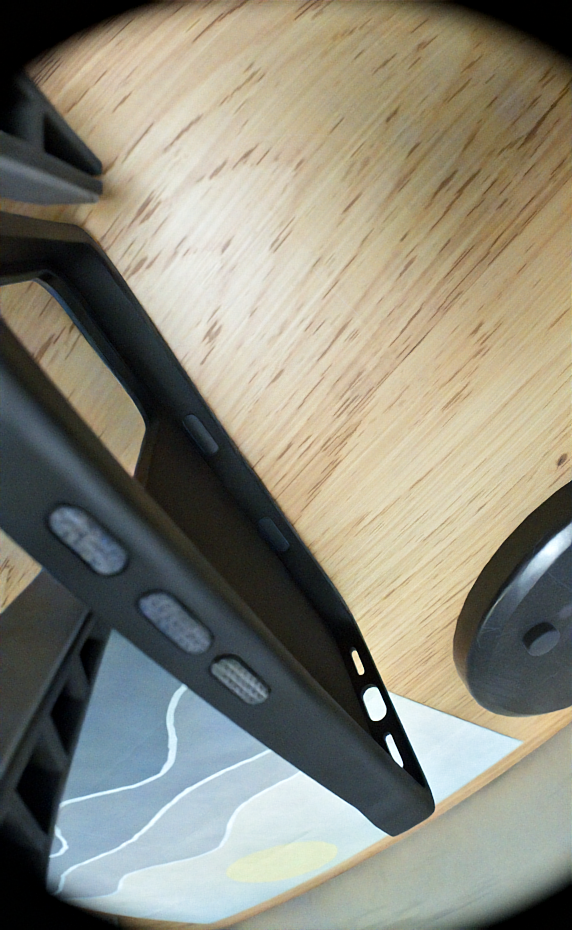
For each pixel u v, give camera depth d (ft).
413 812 0.301
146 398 0.348
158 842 0.777
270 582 0.385
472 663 0.611
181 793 0.696
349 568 0.533
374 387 0.428
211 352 0.378
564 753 0.919
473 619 0.592
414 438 0.466
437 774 0.878
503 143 0.345
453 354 0.430
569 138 0.351
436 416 0.459
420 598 0.589
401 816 0.297
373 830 0.964
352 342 0.401
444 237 0.374
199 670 0.182
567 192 0.376
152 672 0.540
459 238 0.377
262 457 0.436
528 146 0.349
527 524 0.556
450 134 0.334
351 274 0.373
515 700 0.677
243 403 0.405
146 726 0.589
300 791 0.777
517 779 0.961
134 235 0.322
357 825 0.924
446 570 0.574
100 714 0.558
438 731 0.779
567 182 0.371
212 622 0.170
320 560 0.517
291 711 0.212
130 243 0.324
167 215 0.321
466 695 0.743
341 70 0.296
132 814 0.704
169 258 0.336
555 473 0.538
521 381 0.463
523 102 0.330
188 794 0.702
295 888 1.096
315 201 0.339
